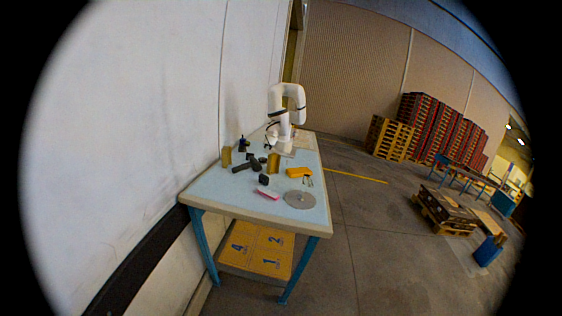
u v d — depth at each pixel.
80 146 0.193
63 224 0.159
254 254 1.123
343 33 4.220
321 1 3.683
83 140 0.198
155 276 0.487
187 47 0.424
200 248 0.794
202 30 0.451
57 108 0.117
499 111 3.071
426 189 2.158
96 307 0.190
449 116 3.835
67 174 0.169
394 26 3.509
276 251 1.171
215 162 0.916
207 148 0.790
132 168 0.363
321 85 5.450
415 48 3.690
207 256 0.827
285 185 0.753
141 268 0.389
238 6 0.588
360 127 5.945
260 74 1.329
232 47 0.718
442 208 1.710
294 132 1.698
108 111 0.244
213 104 0.735
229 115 0.952
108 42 0.166
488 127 3.793
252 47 0.969
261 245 1.204
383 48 4.127
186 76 0.483
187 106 0.549
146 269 0.412
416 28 3.181
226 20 0.559
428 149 4.689
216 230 1.104
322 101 5.761
